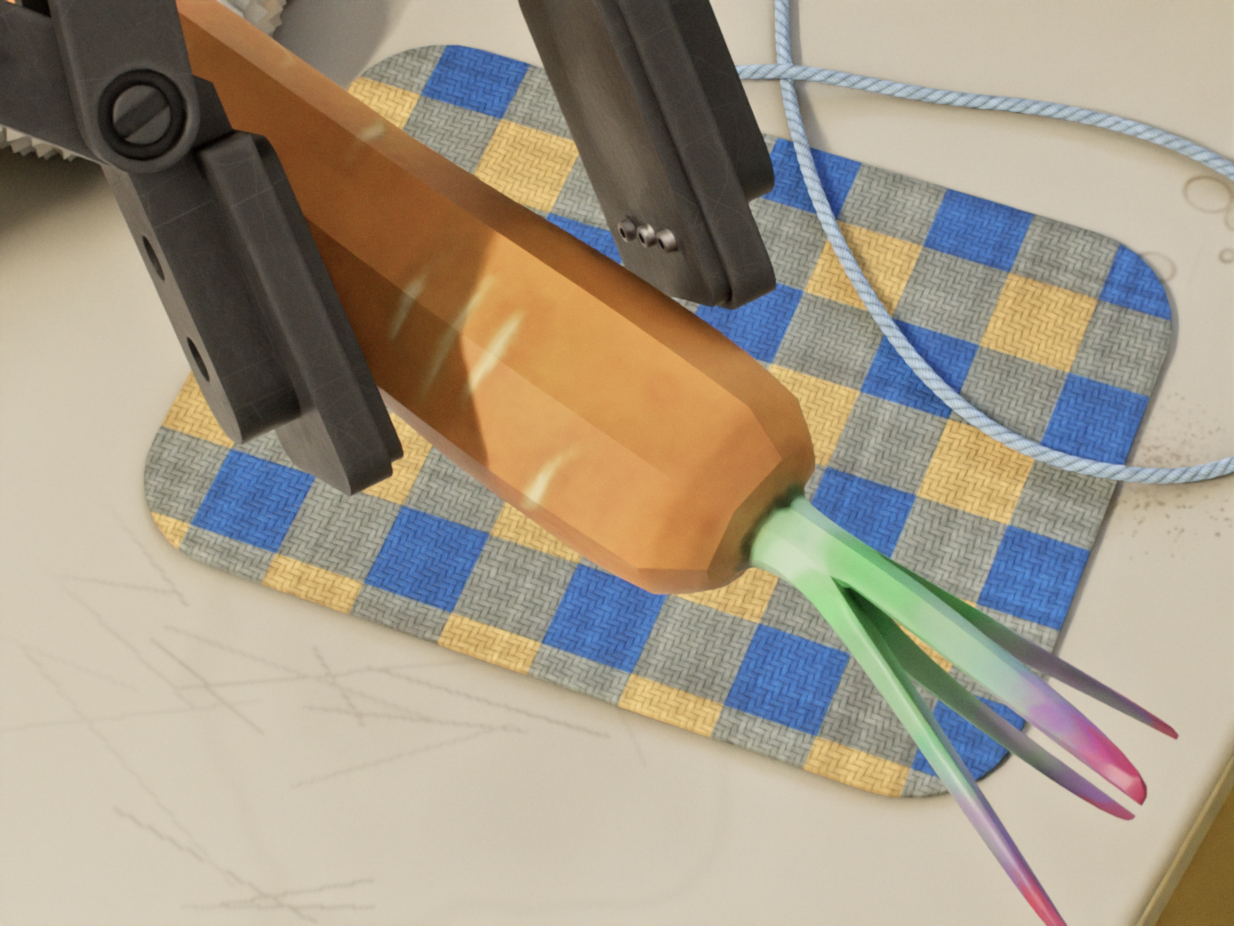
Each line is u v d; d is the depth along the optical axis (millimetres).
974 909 679
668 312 383
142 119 363
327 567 723
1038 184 768
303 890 687
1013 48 788
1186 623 709
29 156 784
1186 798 689
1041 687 360
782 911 680
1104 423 733
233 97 398
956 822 689
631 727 703
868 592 373
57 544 731
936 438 733
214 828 695
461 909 683
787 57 785
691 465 372
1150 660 705
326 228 388
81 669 715
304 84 400
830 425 735
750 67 781
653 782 696
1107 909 677
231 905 686
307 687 711
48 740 707
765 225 763
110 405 748
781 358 745
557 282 381
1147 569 716
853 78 779
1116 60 785
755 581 717
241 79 399
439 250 385
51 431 746
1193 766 693
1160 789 690
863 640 373
